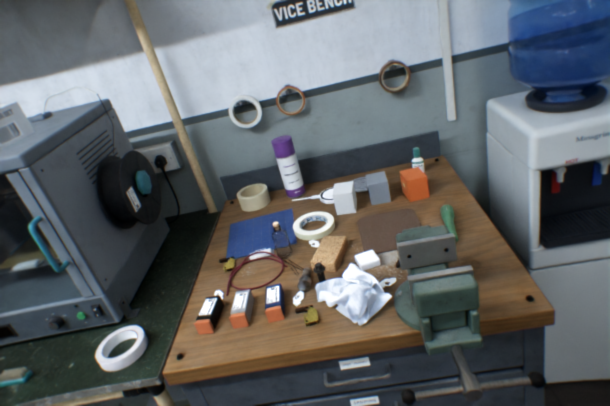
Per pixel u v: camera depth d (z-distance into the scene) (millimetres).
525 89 1354
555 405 1428
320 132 1425
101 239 1038
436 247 790
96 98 1377
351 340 820
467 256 951
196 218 1474
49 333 1063
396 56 1309
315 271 934
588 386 1463
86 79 1348
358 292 859
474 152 1456
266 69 1329
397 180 1333
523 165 1138
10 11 1261
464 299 680
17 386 962
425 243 786
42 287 1100
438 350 710
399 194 1255
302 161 1421
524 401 916
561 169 1145
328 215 1207
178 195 1543
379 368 871
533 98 1177
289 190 1380
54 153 934
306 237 1148
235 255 1168
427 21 1261
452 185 1231
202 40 1290
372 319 853
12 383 965
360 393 913
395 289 912
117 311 1043
